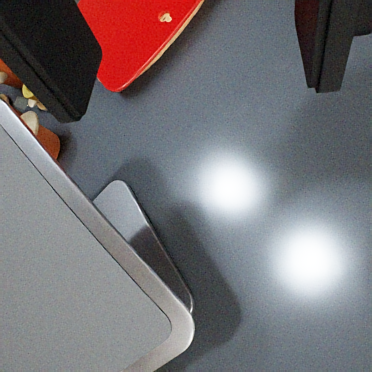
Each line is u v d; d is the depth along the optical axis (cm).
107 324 17.5
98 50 9.6
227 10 27.7
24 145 17.0
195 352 22.5
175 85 29.0
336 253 19.0
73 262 17.3
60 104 8.0
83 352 18.3
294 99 22.6
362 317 17.4
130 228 27.5
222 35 27.4
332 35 5.5
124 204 28.4
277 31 24.5
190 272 24.1
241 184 23.5
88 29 9.0
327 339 18.1
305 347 18.7
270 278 20.9
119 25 30.4
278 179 22.0
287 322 19.6
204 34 28.5
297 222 20.7
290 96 22.8
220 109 25.8
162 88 29.8
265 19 25.3
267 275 21.0
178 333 16.7
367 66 20.2
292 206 21.1
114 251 16.7
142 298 16.7
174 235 25.6
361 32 6.2
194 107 27.3
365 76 20.1
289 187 21.5
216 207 24.1
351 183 19.4
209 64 27.4
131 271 16.7
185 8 27.4
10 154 17.2
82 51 8.7
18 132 16.9
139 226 27.0
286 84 23.2
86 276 17.3
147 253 25.9
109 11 31.2
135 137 30.2
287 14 24.3
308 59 6.7
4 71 40.7
